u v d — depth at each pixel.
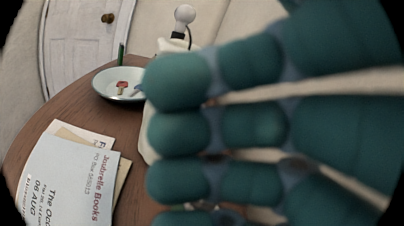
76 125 0.108
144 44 0.596
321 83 0.081
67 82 0.627
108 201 0.065
